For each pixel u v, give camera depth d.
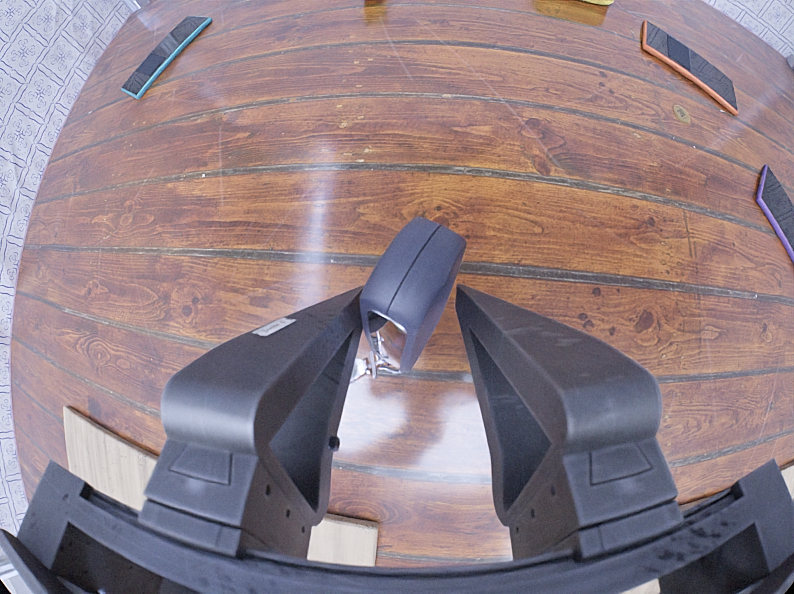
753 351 0.189
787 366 0.177
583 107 0.243
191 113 0.285
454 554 0.195
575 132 0.239
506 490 0.071
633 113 0.238
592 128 0.238
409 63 0.265
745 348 0.191
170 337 0.244
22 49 0.181
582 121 0.240
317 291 0.237
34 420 0.252
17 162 0.259
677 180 0.223
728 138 0.223
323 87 0.269
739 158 0.219
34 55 0.212
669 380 0.199
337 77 0.270
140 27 0.358
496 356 0.076
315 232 0.245
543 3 0.270
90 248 0.274
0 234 0.251
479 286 0.227
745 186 0.213
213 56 0.300
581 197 0.230
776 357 0.182
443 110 0.253
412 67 0.264
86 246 0.276
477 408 0.214
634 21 0.259
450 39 0.267
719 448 0.180
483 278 0.228
